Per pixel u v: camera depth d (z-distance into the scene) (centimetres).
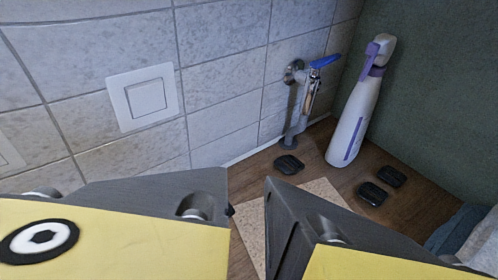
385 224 51.8
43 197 5.6
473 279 6.0
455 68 49.6
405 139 61.1
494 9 44.3
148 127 41.7
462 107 51.0
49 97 31.9
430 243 46.1
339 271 5.2
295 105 62.3
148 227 5.1
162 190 7.4
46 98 31.8
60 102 32.8
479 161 52.4
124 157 42.1
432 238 47.0
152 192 7.1
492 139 49.8
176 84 40.5
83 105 34.4
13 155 33.1
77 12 29.2
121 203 6.0
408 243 7.5
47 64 30.1
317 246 5.7
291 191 10.3
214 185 8.9
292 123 65.6
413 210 54.5
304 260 6.2
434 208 55.2
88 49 31.4
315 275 5.5
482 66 47.1
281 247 8.0
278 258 8.1
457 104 51.4
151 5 32.8
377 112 63.7
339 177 58.8
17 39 28.0
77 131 35.7
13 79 29.4
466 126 51.7
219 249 5.0
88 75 32.9
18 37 27.9
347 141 56.2
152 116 40.9
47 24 28.6
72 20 29.4
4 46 27.8
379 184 58.3
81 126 35.7
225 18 39.5
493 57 45.9
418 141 59.2
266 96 54.3
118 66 34.3
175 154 48.1
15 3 26.8
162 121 42.6
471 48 47.2
